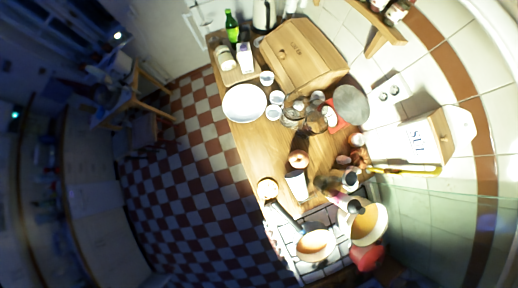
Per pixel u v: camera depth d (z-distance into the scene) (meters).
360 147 0.477
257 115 0.508
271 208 0.425
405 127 0.230
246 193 1.301
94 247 0.504
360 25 0.278
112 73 0.615
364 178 0.478
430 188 0.223
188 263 1.114
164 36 0.862
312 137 0.512
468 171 0.110
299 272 0.413
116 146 0.893
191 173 1.335
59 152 0.494
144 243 1.133
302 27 0.421
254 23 0.568
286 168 0.491
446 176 0.171
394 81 0.254
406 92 0.232
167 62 1.174
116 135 0.917
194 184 1.313
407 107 0.262
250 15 0.620
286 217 0.364
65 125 0.604
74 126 0.726
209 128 1.426
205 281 1.061
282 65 0.478
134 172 1.325
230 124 0.522
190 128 1.428
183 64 1.327
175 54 1.131
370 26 0.250
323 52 0.395
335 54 0.394
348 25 0.318
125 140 0.908
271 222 0.453
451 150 0.141
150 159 1.359
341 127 0.420
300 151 0.437
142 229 1.177
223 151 1.380
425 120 0.172
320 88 0.494
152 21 0.659
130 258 0.823
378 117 0.390
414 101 0.234
